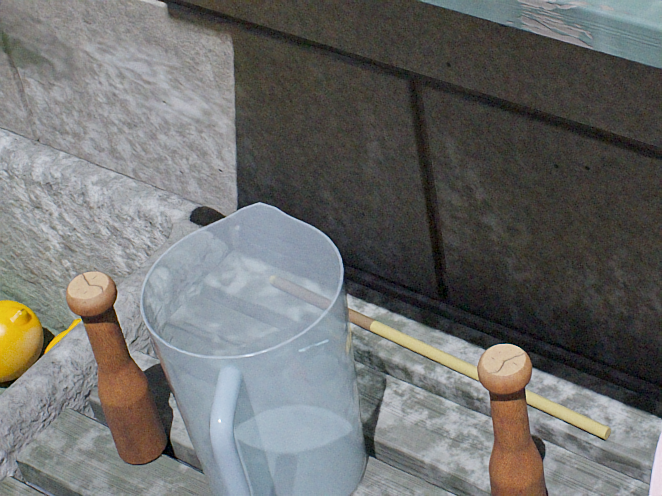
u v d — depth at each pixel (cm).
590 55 88.5
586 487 92.2
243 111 110.4
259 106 109.0
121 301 105.5
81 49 117.2
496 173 99.2
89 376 102.4
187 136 116.2
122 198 114.3
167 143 118.3
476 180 100.7
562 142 94.1
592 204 95.9
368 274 114.6
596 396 97.6
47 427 100.1
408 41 96.3
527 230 100.8
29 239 124.0
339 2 97.7
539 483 86.6
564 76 90.6
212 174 117.3
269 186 114.1
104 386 93.0
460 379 99.8
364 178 107.1
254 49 105.4
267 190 114.5
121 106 118.8
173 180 120.9
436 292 110.3
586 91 90.3
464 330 103.2
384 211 108.1
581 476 92.8
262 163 112.8
